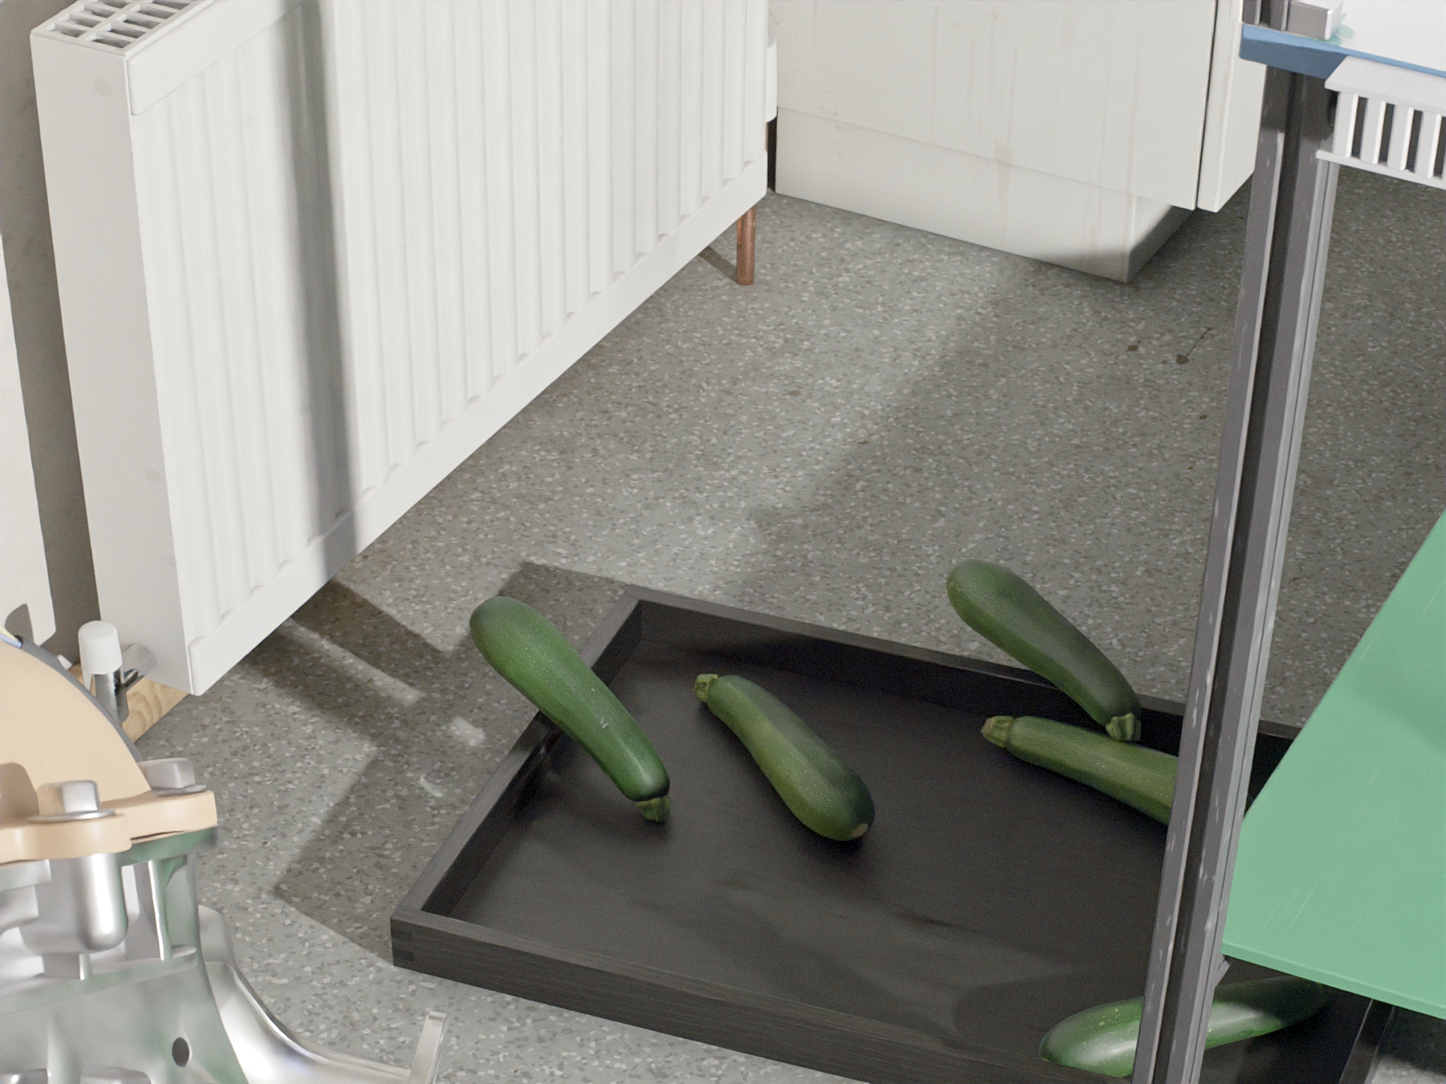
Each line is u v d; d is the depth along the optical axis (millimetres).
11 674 1454
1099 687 2429
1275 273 1688
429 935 2271
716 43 2687
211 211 2140
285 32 2144
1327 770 2137
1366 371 2893
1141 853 2393
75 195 2091
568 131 2532
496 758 2478
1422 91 1548
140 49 2015
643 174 2660
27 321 2218
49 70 2037
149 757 2473
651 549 2681
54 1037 1411
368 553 2672
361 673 2554
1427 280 3012
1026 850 2395
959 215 3035
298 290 2271
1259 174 1649
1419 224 3088
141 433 2192
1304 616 2621
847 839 2385
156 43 2023
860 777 2400
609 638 2516
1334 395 2863
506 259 2506
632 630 2554
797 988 2282
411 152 2338
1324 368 2896
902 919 2337
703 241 2788
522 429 2809
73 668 2400
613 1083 2217
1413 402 2857
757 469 2768
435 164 2378
